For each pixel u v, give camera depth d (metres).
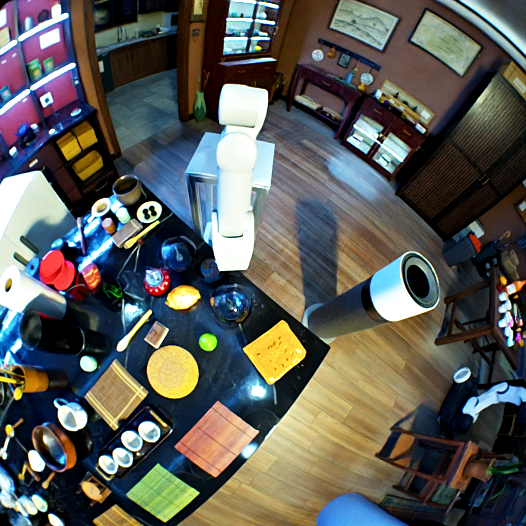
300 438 1.140
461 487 0.418
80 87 0.799
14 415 0.231
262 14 1.457
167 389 0.474
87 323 0.488
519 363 0.938
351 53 1.857
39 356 0.382
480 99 1.000
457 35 0.831
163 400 0.463
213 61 1.636
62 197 1.118
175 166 1.890
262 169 0.856
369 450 1.147
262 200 0.904
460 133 1.407
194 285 0.625
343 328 1.089
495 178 1.377
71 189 1.155
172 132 2.119
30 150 0.669
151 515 0.264
